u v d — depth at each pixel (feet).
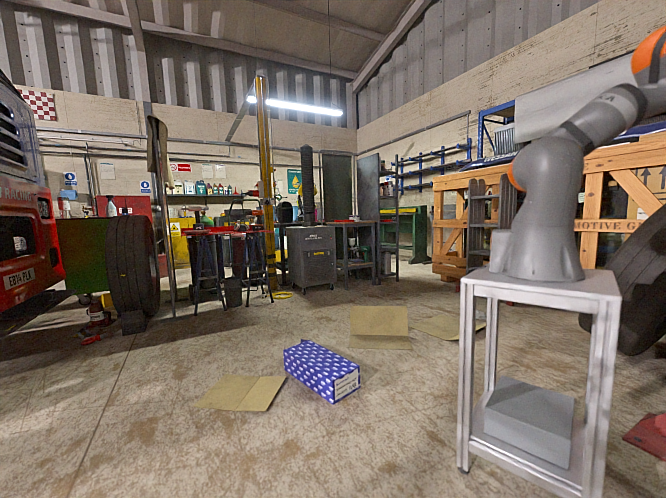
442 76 16.900
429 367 5.684
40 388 5.398
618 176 7.325
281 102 13.501
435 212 12.765
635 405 4.411
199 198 19.541
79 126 16.293
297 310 9.401
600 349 2.396
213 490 3.253
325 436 3.995
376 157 11.777
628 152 7.061
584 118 2.820
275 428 4.178
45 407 4.831
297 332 7.615
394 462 3.542
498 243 3.251
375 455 3.653
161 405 4.784
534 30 12.301
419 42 18.328
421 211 17.047
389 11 18.638
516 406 3.294
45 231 8.054
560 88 9.741
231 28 18.222
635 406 4.389
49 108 15.616
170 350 6.802
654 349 6.102
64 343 7.401
